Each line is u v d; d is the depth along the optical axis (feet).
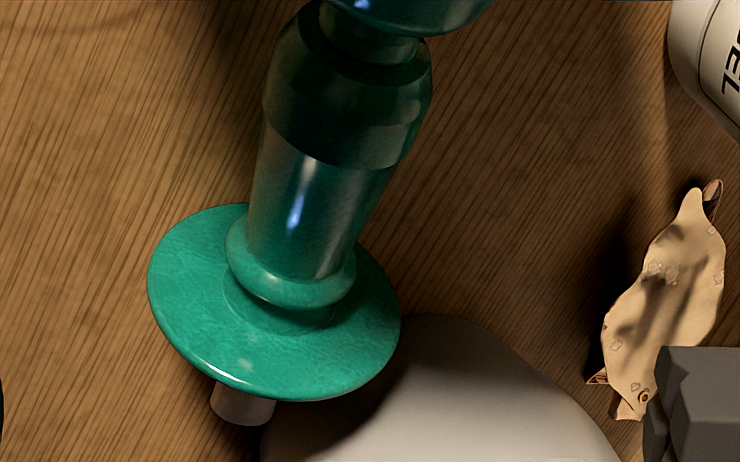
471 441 0.880
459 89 0.899
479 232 0.992
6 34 0.738
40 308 0.863
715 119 0.939
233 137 0.845
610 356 1.082
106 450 0.967
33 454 0.939
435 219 0.964
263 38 0.810
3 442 0.920
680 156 1.034
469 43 0.879
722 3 0.874
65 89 0.774
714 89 0.897
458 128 0.920
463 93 0.903
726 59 0.873
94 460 0.968
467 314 1.042
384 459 0.880
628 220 1.055
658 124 1.002
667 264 1.055
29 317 0.864
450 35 0.868
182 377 0.954
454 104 0.906
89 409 0.935
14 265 0.834
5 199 0.802
